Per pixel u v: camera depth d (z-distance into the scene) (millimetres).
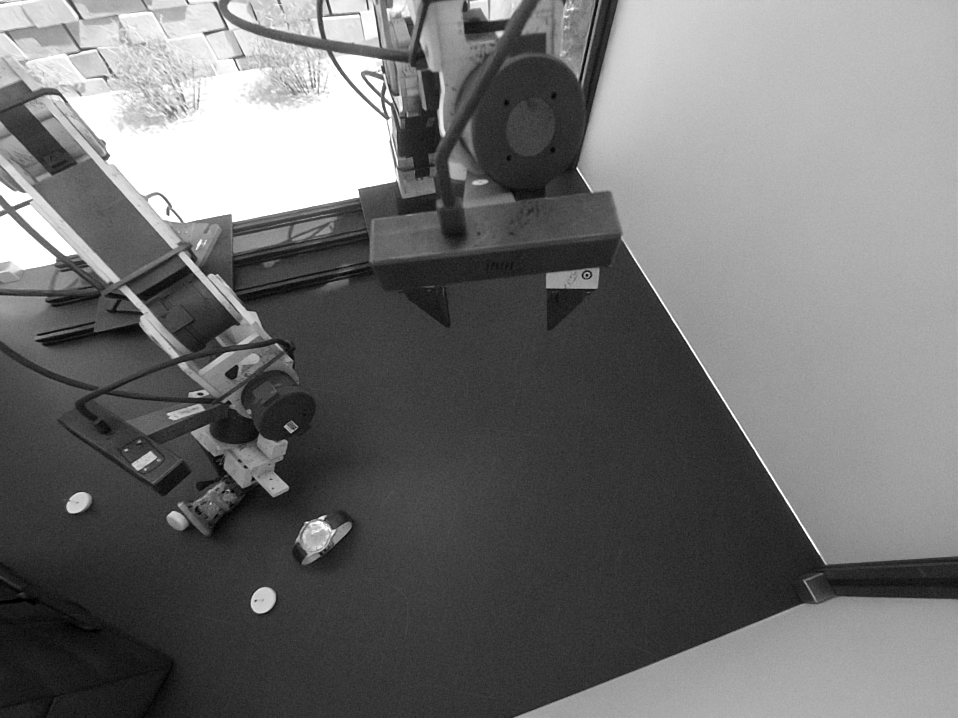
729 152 525
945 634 318
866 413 441
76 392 653
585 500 578
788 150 451
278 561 539
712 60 514
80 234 356
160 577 529
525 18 151
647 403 648
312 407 445
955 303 345
